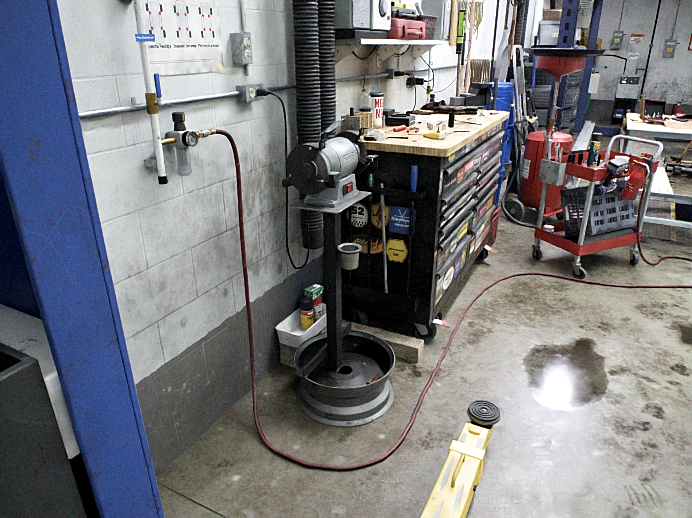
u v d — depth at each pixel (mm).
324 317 2518
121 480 475
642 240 4056
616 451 1948
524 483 1811
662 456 1919
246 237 2081
